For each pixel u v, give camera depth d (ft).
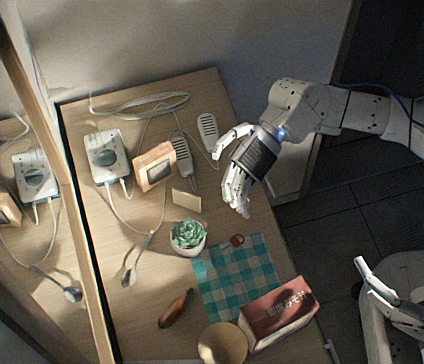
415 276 6.009
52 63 4.314
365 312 6.147
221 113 4.578
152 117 4.559
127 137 4.485
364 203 7.718
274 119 3.945
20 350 1.454
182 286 4.016
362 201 7.728
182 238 3.920
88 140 4.313
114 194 4.291
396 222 7.610
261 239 4.155
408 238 7.521
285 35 4.835
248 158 3.946
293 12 4.621
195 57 4.738
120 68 4.584
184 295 3.939
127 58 4.510
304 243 7.484
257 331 3.430
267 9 4.504
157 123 4.537
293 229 7.561
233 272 4.055
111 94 4.642
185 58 4.713
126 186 4.318
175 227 3.987
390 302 2.761
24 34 3.764
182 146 4.373
